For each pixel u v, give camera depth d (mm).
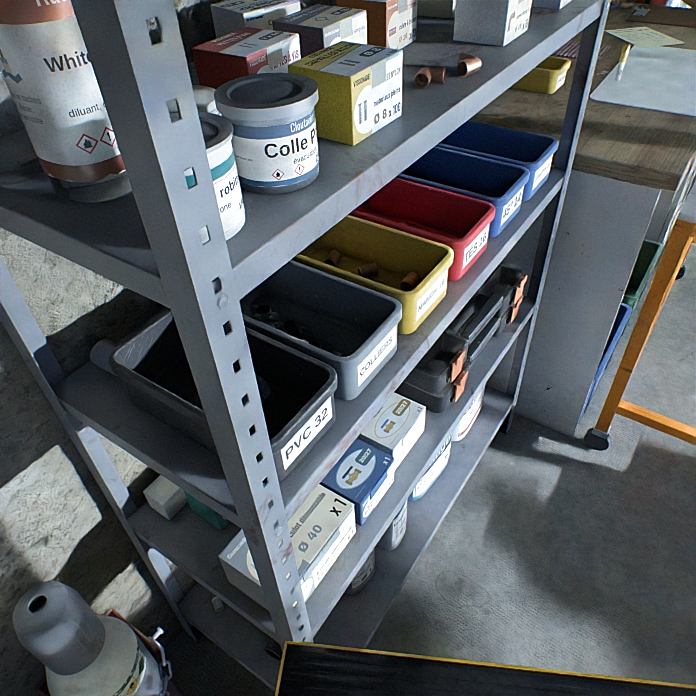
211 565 939
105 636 878
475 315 1167
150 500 997
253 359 756
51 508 870
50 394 761
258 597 866
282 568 669
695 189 1221
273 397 744
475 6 759
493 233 997
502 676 678
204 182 353
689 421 1738
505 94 1487
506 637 1306
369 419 745
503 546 1468
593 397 1824
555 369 1595
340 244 972
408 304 787
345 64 538
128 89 298
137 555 1090
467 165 1085
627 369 1444
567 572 1411
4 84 610
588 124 1325
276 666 1153
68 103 431
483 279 952
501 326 1297
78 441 827
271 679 1135
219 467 671
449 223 1003
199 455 685
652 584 1380
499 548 1464
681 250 1197
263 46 593
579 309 1438
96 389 773
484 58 738
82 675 851
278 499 596
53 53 408
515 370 1598
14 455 780
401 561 1304
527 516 1527
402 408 1079
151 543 980
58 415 804
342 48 576
